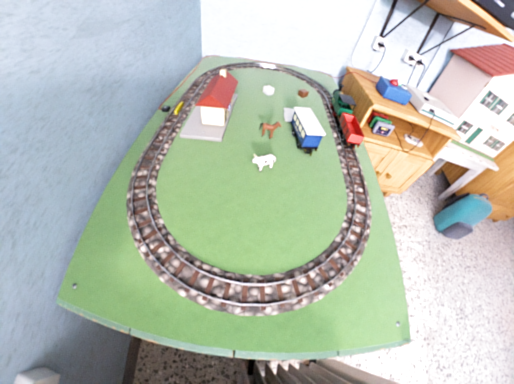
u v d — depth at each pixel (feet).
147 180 1.295
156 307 0.877
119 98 1.338
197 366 1.841
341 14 2.276
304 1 2.207
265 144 1.706
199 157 1.530
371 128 2.732
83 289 0.833
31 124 0.632
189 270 1.017
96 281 0.880
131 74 1.401
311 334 0.888
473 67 1.825
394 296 1.032
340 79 3.224
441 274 2.840
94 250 0.982
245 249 1.147
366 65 2.898
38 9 0.458
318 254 1.176
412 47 2.405
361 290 1.053
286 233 1.240
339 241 1.229
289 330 0.896
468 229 2.805
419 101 2.097
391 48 2.531
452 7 1.239
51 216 0.837
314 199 1.422
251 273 1.066
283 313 0.949
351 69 2.671
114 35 1.035
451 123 2.107
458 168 3.764
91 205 1.215
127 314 0.821
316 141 1.557
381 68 2.875
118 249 1.020
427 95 2.272
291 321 0.926
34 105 0.623
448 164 4.112
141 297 0.891
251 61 2.941
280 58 3.052
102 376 1.111
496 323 2.153
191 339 0.812
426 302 2.514
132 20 1.151
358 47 2.664
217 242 1.151
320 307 0.982
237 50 2.983
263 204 1.347
